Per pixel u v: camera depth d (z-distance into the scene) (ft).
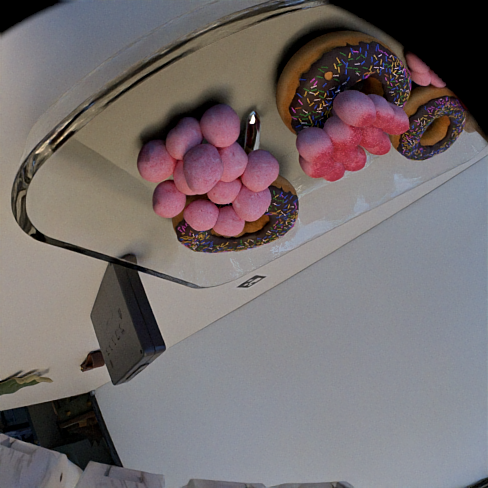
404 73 0.333
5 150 0.423
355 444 1.857
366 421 1.814
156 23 0.298
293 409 2.167
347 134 0.427
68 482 0.193
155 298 1.510
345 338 1.914
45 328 1.295
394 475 1.640
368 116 0.355
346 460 1.893
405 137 0.593
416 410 1.581
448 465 1.365
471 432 1.278
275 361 2.250
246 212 0.593
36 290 0.959
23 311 1.052
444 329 1.464
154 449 3.131
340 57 0.320
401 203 1.474
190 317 2.127
